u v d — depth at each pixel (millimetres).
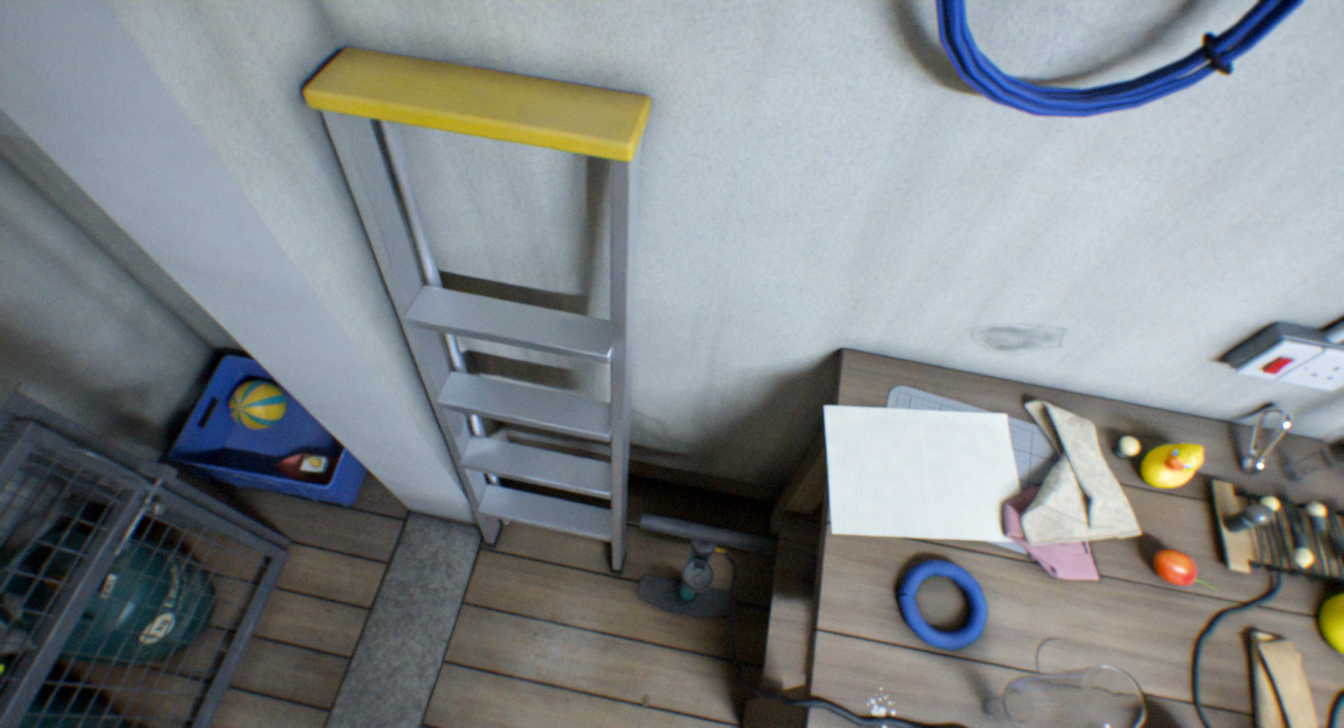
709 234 959
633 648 1688
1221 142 679
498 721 1592
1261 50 593
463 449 1393
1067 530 990
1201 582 969
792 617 1532
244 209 714
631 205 799
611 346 1014
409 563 1757
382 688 1610
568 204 960
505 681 1635
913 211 846
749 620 1736
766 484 1785
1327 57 587
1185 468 986
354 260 923
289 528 1784
